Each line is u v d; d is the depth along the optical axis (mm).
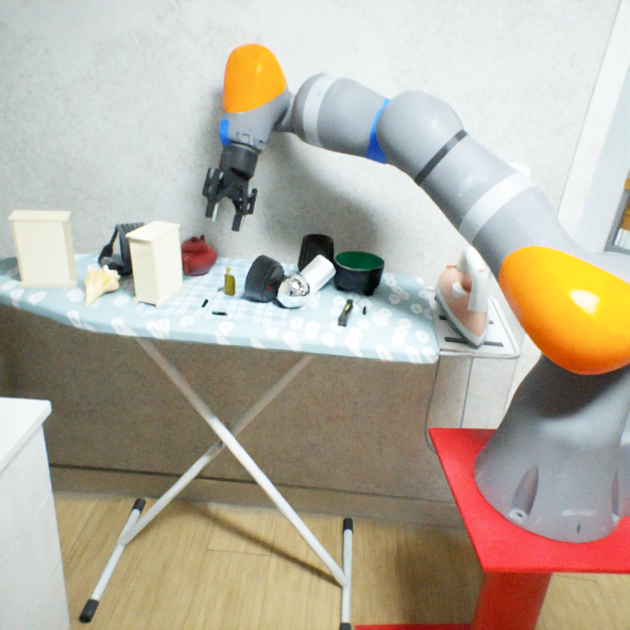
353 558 1770
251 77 1176
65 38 1338
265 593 1649
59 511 1860
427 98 968
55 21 1325
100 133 1425
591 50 1282
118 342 1688
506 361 1634
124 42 1332
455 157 937
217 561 1729
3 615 982
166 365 1369
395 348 1141
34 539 1047
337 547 1801
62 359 1725
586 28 1265
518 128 1358
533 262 862
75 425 1832
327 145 1126
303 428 1785
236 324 1177
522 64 1300
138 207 1501
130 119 1405
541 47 1284
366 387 1704
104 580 1627
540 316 840
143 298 1218
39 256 1230
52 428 1842
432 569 1760
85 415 1813
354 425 1768
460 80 1320
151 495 1930
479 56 1298
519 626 1153
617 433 935
